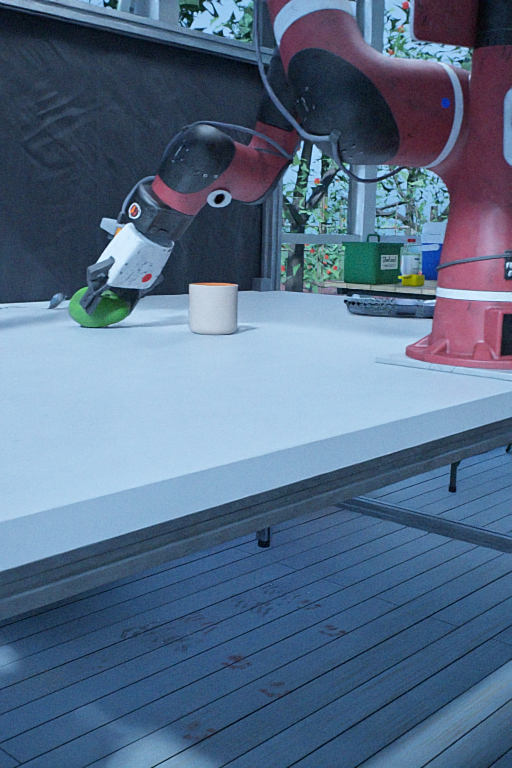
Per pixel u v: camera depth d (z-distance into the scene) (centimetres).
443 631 212.1
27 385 97.5
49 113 197.2
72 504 57.4
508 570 251.4
